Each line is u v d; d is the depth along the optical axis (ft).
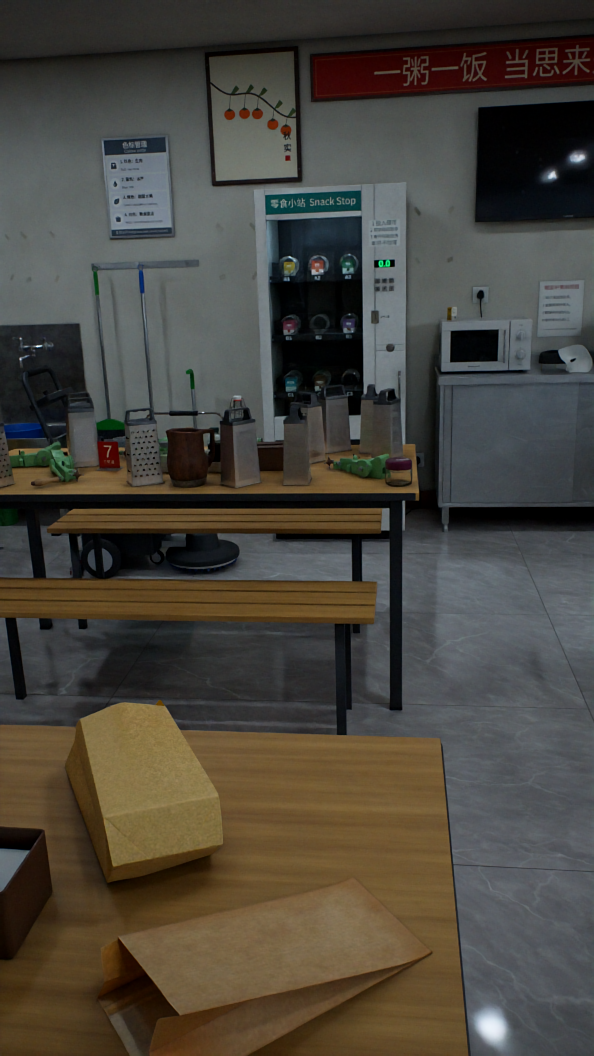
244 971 2.460
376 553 14.364
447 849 3.186
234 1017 2.405
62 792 3.629
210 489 8.742
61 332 16.845
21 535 16.133
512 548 14.369
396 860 3.136
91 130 15.719
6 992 2.616
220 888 3.025
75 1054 2.398
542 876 6.625
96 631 11.572
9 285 16.724
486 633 11.062
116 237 16.174
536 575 13.074
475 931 6.101
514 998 5.533
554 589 12.482
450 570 13.425
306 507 8.703
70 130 15.763
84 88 15.526
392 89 14.901
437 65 14.712
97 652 10.914
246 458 9.041
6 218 16.360
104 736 3.538
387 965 2.621
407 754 3.820
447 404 14.709
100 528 11.189
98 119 15.650
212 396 16.875
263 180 15.559
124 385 17.024
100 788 3.171
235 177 15.625
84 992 2.605
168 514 11.754
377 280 13.638
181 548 14.014
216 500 8.589
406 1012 2.494
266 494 8.508
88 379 17.077
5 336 17.003
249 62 15.051
